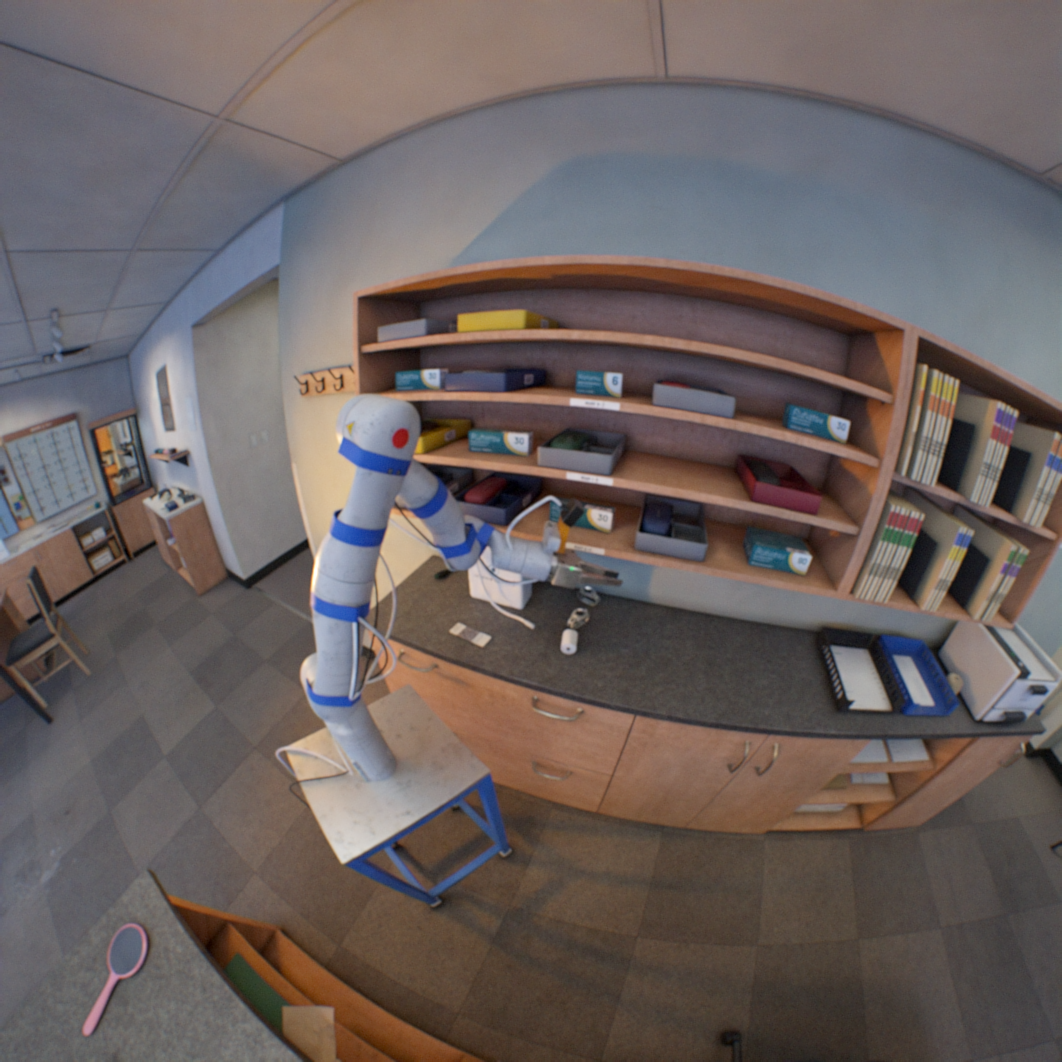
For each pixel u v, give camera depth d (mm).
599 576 742
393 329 759
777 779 822
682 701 829
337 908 721
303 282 1052
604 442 982
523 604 1147
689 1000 477
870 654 884
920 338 386
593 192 684
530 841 1145
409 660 1066
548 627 1082
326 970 463
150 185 357
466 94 510
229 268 1115
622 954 681
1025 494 361
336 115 471
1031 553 416
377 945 632
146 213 462
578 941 742
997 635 550
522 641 1024
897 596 638
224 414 1951
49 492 1438
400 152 708
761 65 275
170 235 682
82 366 1526
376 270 960
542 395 728
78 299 631
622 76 429
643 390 901
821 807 990
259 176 626
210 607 2160
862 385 488
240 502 2287
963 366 388
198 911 313
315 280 1034
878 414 531
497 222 796
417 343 754
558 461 788
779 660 928
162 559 2664
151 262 788
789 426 639
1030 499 345
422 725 755
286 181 736
